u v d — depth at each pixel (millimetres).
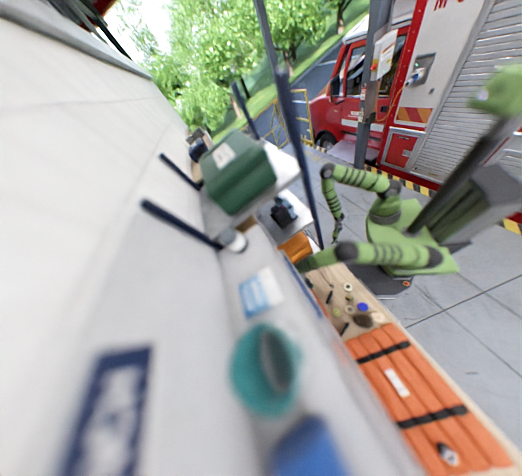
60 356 178
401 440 392
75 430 149
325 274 1088
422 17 1163
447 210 666
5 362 149
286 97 371
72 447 143
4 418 135
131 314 248
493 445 518
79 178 334
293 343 279
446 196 553
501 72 293
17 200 226
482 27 985
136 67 1586
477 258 1329
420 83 1387
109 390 182
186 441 214
